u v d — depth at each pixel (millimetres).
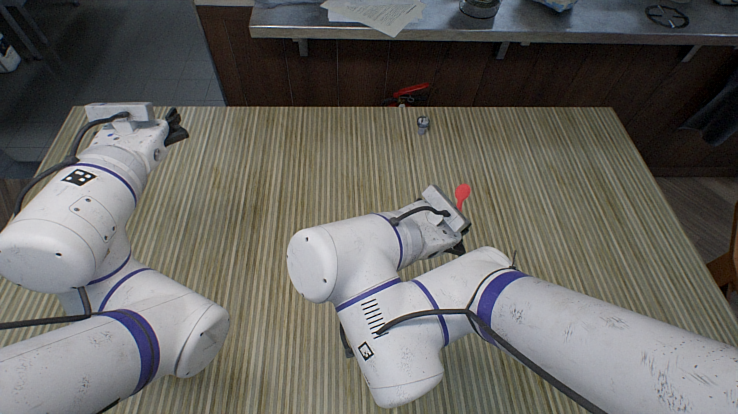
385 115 1331
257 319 915
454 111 1357
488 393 845
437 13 1229
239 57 1460
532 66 1544
